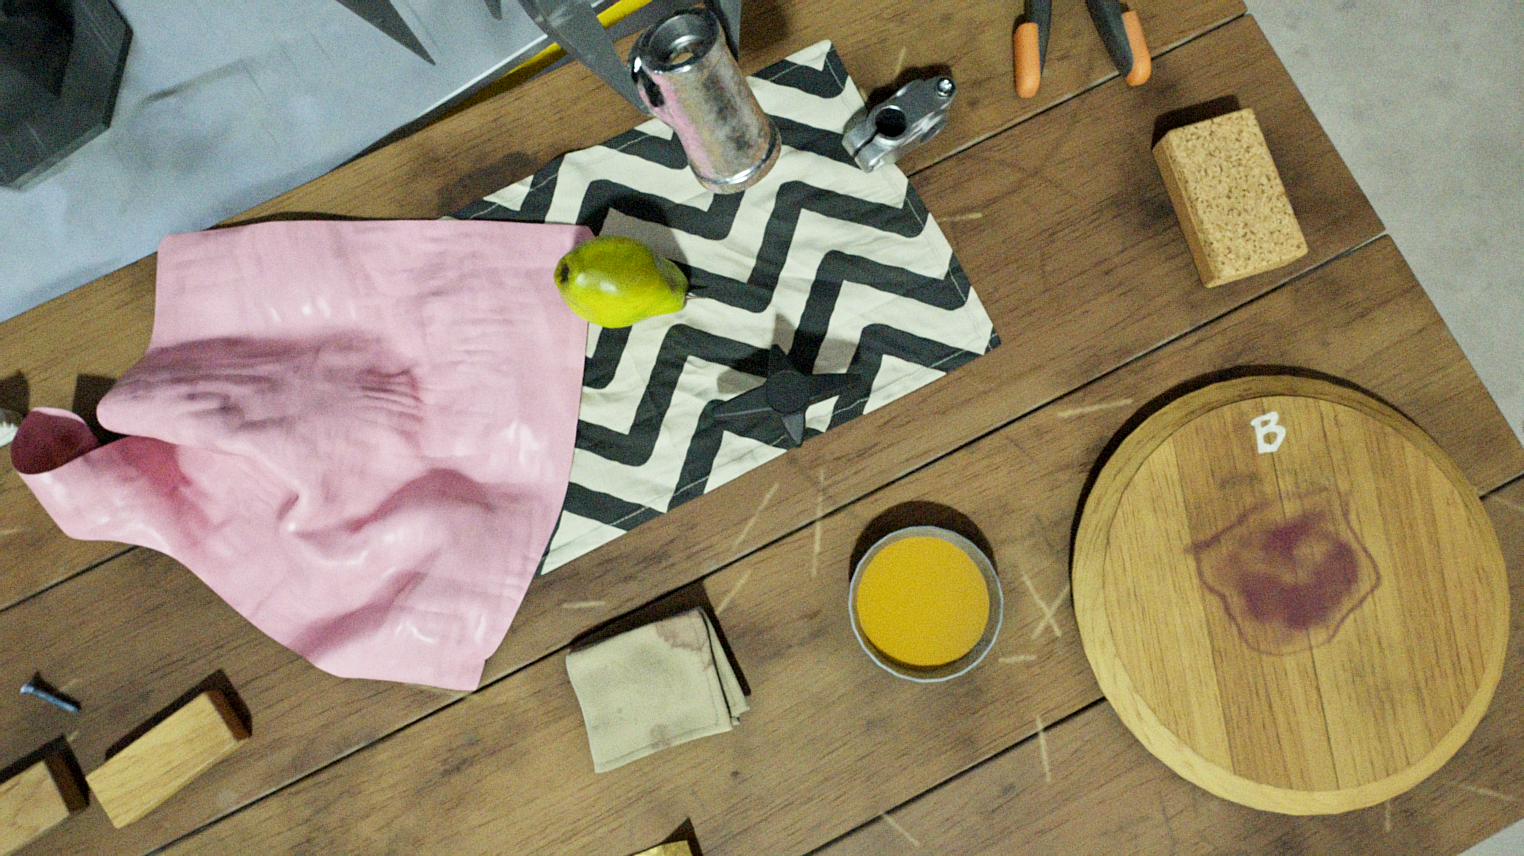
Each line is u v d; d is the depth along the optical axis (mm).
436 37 746
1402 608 586
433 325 616
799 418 580
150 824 588
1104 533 595
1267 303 638
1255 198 619
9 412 615
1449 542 592
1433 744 573
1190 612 585
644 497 617
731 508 617
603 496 617
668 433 624
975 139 657
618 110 660
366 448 589
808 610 608
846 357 631
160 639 605
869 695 599
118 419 564
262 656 603
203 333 631
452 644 569
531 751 594
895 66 665
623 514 615
